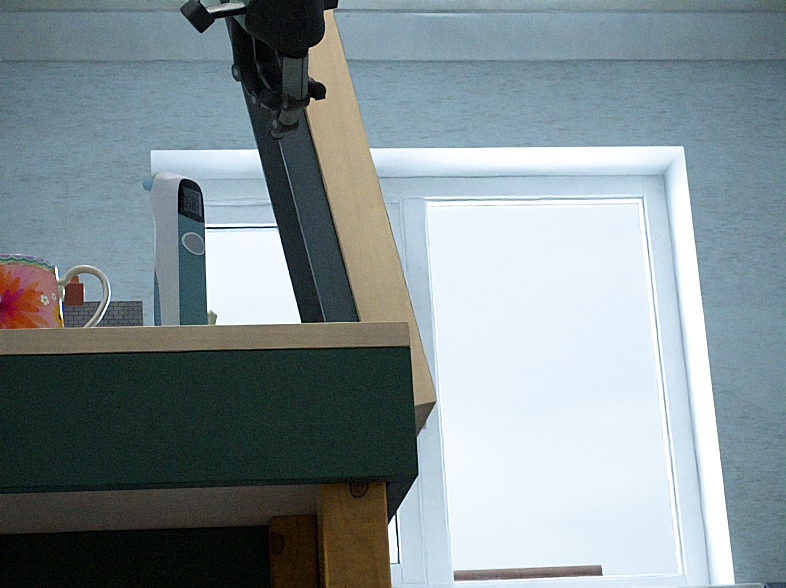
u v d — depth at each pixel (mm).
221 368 1214
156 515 1720
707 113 4152
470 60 4121
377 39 4080
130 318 1474
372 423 1214
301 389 1215
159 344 1214
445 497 3979
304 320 1799
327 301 1652
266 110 1865
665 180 4263
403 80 4088
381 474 1204
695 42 4178
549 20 4106
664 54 4174
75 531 1769
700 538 4005
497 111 4091
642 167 4225
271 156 1850
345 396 1218
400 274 1661
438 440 4005
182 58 4030
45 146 3937
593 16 4110
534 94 4115
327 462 1202
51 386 1196
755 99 4178
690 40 4175
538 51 4135
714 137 4135
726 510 3860
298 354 1223
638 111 4133
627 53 4162
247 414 1206
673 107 4147
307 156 1694
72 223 3889
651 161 4193
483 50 4118
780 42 4204
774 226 4082
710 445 3957
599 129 4107
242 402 1208
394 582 3912
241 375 1214
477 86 4105
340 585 1197
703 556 3993
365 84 4073
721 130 4143
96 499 1637
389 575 1204
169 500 1659
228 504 1691
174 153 3985
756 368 3970
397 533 3963
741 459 3900
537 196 4220
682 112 4145
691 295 4075
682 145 4119
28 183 3906
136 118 3982
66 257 3864
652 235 4221
